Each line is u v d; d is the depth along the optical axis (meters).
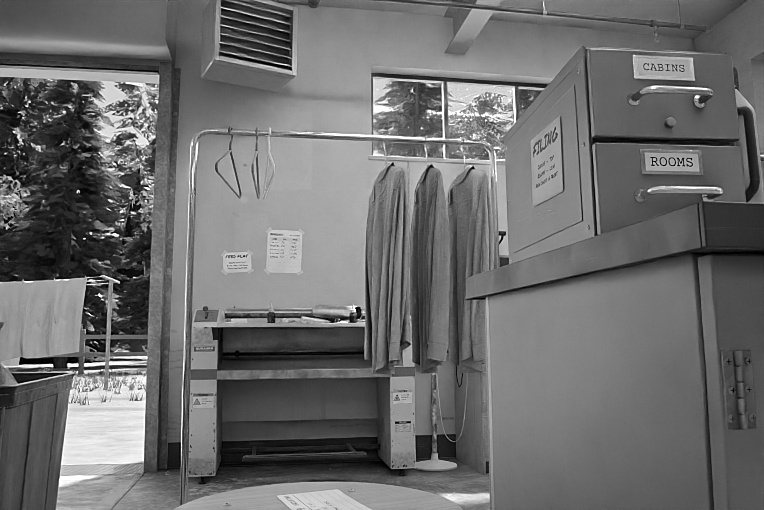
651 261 0.577
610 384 0.642
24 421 1.920
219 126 4.507
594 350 0.676
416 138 2.472
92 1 4.037
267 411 4.218
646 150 0.692
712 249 0.505
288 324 3.716
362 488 0.778
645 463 0.578
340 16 4.780
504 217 4.778
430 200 2.325
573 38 5.096
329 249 4.519
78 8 4.020
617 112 0.697
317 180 4.574
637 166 0.690
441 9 4.832
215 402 3.721
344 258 4.528
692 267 0.519
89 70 4.309
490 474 0.987
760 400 0.490
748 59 4.666
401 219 2.210
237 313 4.136
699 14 4.892
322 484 0.801
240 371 3.701
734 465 0.478
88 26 4.046
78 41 4.091
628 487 0.605
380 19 4.832
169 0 4.180
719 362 0.489
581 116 0.722
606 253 0.613
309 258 4.486
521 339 0.874
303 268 4.469
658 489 0.557
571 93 0.748
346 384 4.331
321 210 4.548
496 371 0.967
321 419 4.346
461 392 4.357
